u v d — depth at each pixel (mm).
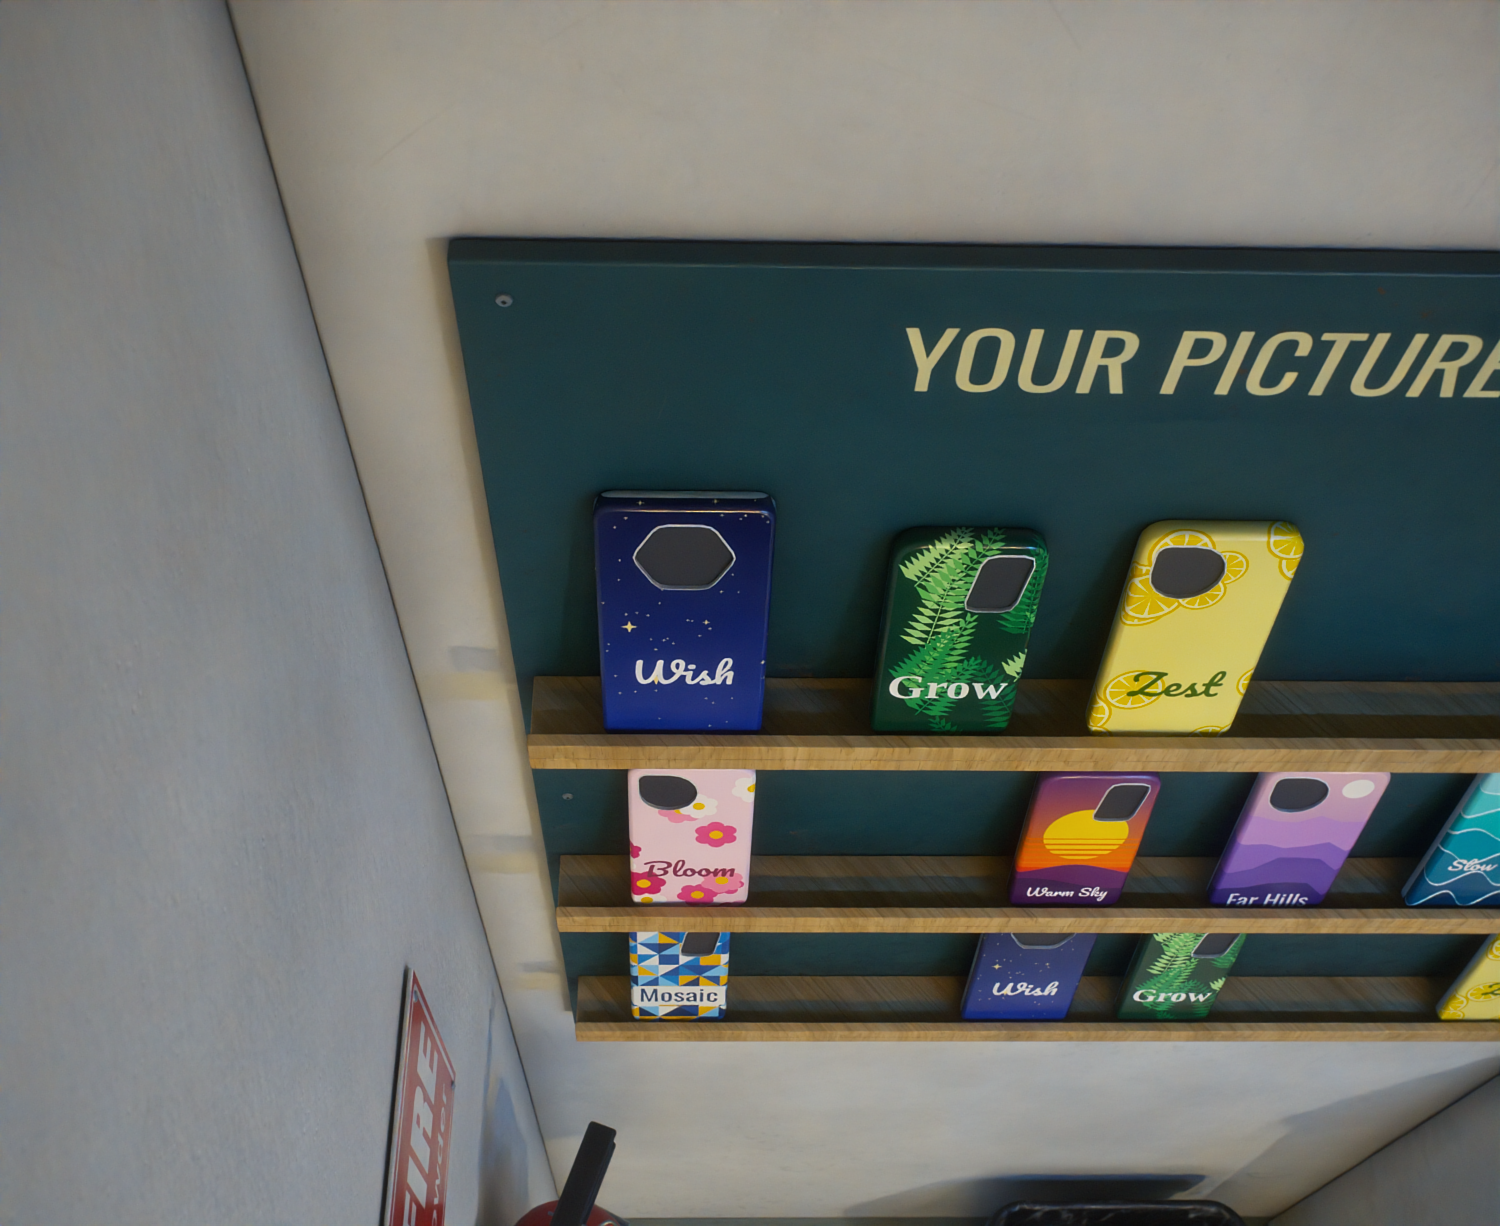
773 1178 1945
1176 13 519
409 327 644
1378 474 710
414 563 790
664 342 632
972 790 984
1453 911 1043
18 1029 358
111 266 413
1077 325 625
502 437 683
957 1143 1803
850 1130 1749
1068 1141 1799
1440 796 997
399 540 773
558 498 721
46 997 374
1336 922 1042
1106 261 601
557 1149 1812
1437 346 637
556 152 567
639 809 960
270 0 512
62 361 381
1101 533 748
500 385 654
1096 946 1221
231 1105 531
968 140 564
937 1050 1497
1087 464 702
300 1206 630
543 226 597
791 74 539
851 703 854
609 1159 1190
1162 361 644
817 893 1053
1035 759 837
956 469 704
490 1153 1279
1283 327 627
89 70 397
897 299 612
